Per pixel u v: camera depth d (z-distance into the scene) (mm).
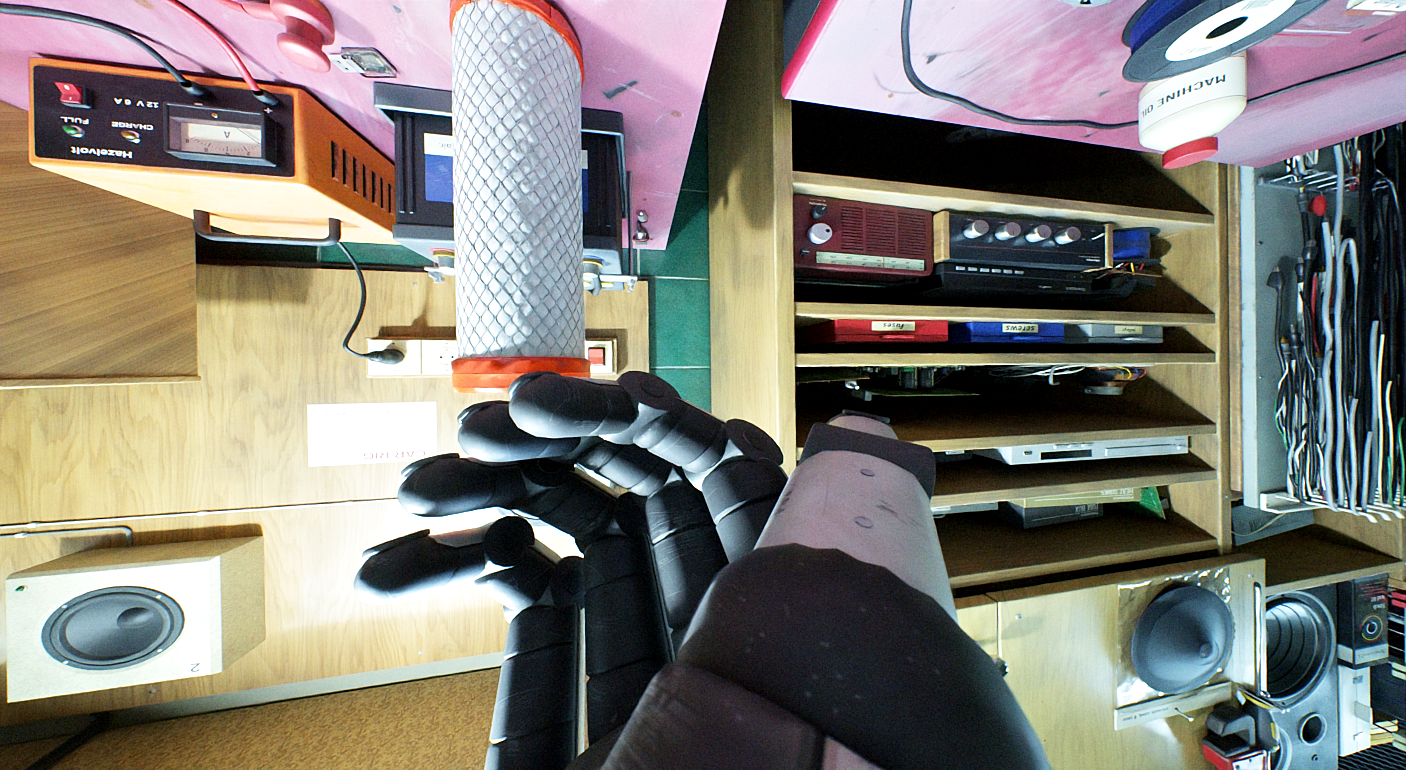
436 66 280
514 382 74
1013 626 427
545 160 227
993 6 270
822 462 62
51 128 263
